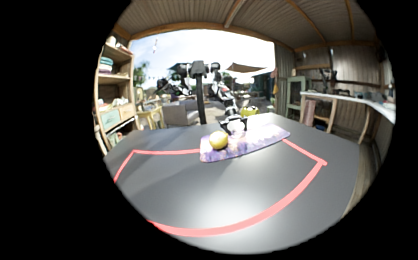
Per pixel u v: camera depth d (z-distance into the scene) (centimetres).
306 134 39.4
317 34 103.2
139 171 9.1
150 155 19.4
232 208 10.1
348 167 9.7
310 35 117.6
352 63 73.2
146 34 52.5
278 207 9.3
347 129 95.5
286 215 6.5
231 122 63.7
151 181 9.2
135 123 55.5
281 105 212.7
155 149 24.2
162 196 6.9
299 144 32.6
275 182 17.1
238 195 14.0
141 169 10.5
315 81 167.6
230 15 84.7
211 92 915.3
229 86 925.7
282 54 189.3
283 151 30.2
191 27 92.8
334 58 110.7
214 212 8.3
